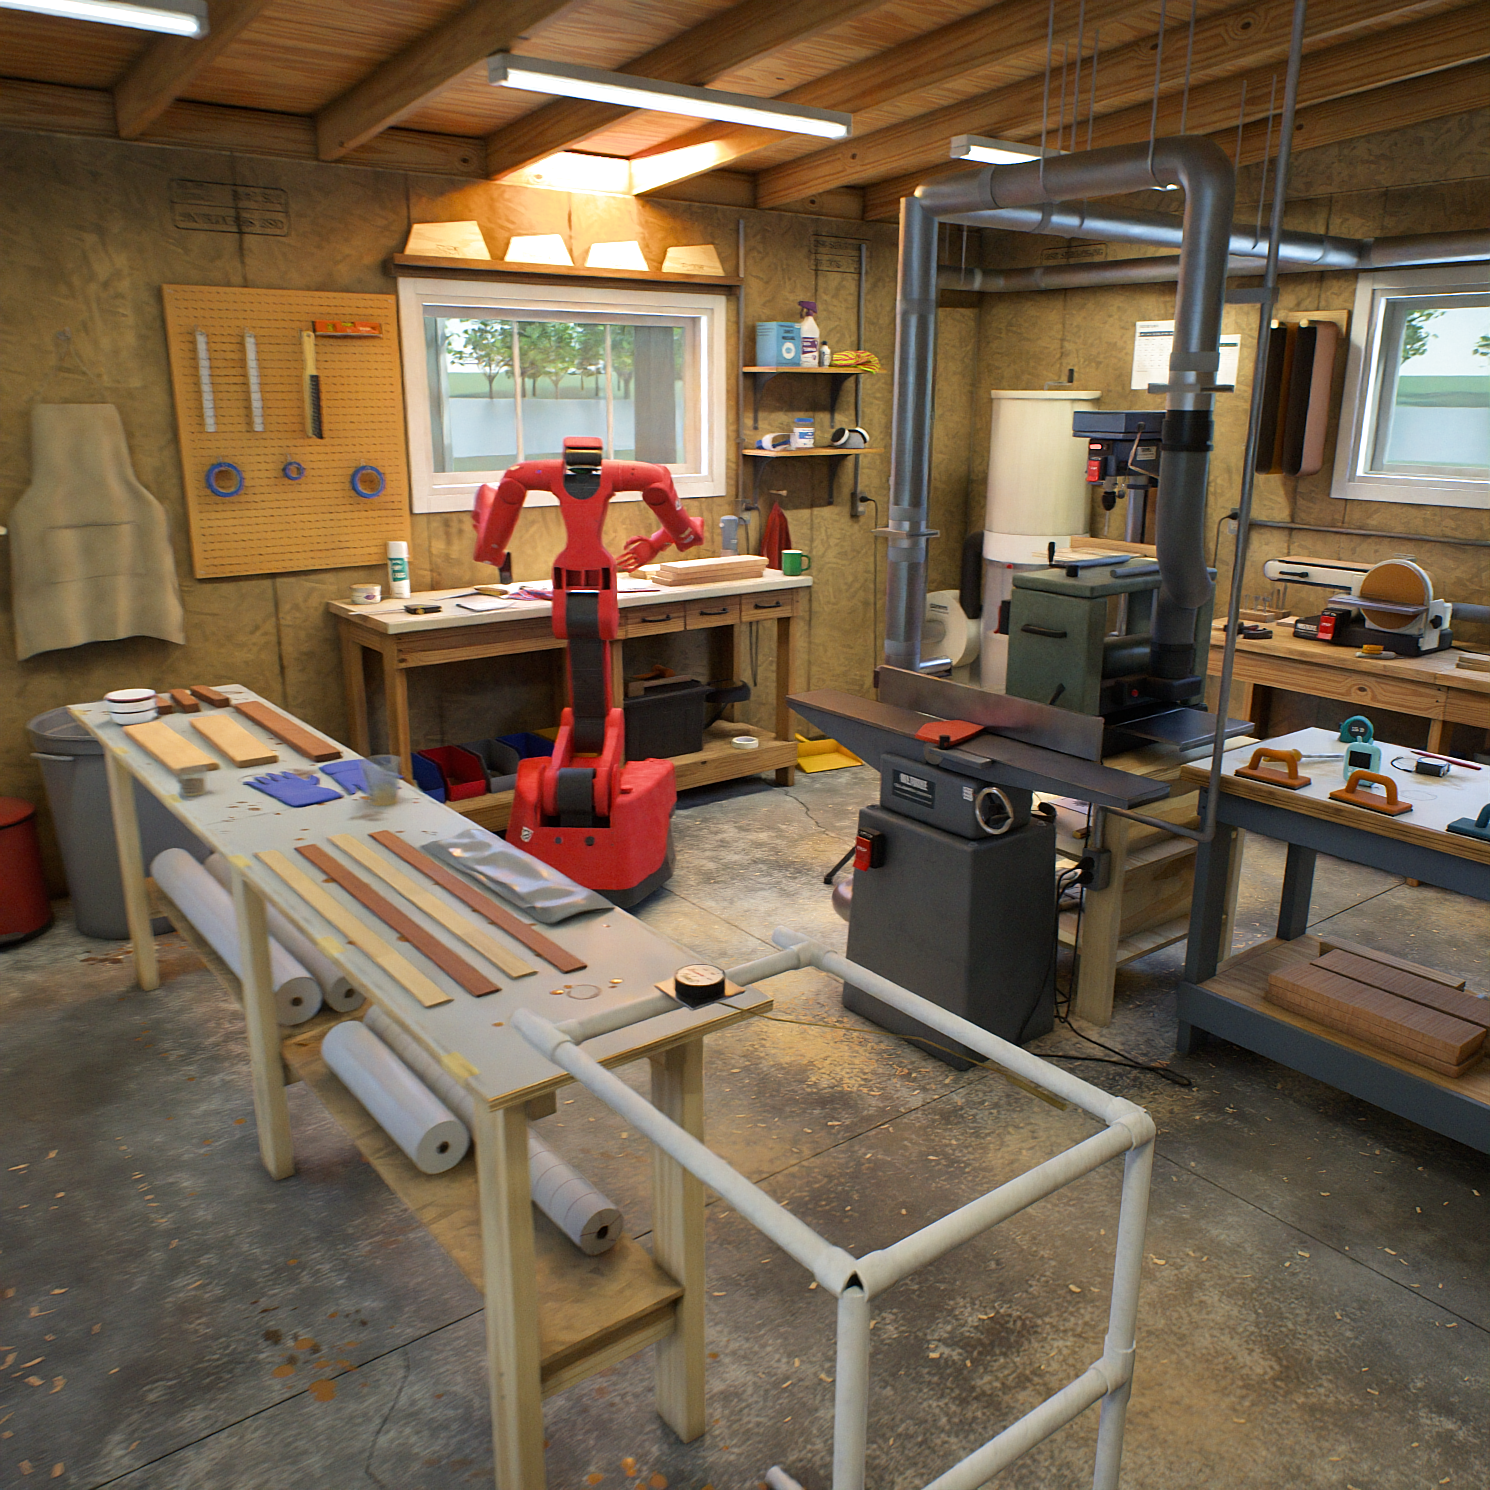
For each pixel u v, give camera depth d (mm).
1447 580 4675
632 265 4954
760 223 5313
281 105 4056
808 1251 1091
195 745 3092
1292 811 2908
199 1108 3009
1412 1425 2109
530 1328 1807
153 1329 2306
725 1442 2067
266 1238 2553
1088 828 3340
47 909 3977
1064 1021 3422
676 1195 1954
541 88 3319
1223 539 5360
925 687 3401
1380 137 4606
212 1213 2629
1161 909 3612
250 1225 2592
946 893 3140
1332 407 4905
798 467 5722
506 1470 1905
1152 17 3618
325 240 4272
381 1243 2540
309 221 4228
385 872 2283
